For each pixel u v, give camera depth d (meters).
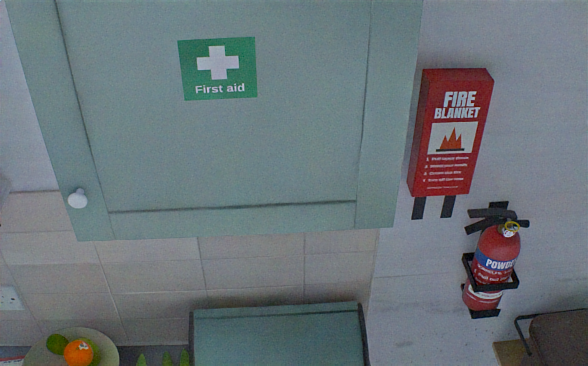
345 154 0.841
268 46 0.722
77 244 1.155
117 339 1.374
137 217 0.885
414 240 1.221
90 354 1.212
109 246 1.164
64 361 1.323
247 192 0.875
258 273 1.243
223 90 0.759
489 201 1.163
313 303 1.322
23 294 1.250
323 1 0.688
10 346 1.366
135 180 0.846
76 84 0.736
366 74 0.754
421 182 1.056
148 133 0.794
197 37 0.707
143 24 0.690
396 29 0.711
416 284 1.317
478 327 1.455
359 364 1.202
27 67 0.707
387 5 0.689
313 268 1.244
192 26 0.697
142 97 0.757
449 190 1.073
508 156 1.089
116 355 1.275
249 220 0.904
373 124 0.802
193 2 0.677
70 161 0.808
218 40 0.712
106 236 0.907
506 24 0.908
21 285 1.229
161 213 0.883
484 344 1.513
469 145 1.007
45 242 1.146
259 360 1.196
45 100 0.740
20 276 1.210
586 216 1.216
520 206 1.179
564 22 0.909
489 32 0.916
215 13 0.688
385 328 1.422
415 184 1.058
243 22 0.699
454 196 1.114
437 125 0.975
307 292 1.295
